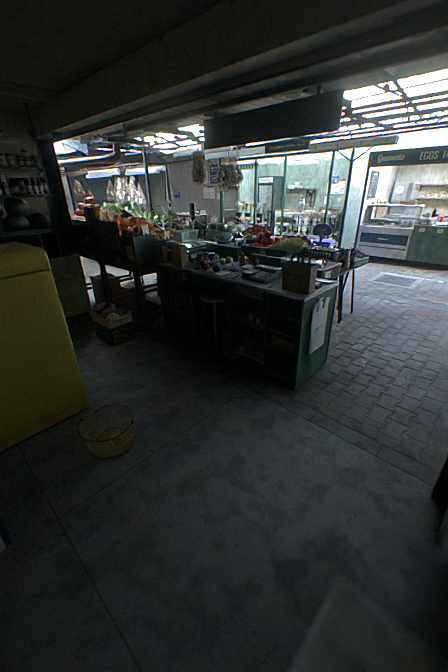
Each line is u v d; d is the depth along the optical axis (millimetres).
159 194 13312
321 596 1332
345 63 1778
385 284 5476
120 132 3618
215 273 2924
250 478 1877
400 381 2774
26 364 2061
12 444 2137
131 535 1581
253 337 2997
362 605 523
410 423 2286
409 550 1492
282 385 2752
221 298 3126
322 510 1684
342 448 2078
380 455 2019
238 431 2241
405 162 6131
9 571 1441
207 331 3330
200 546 1526
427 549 1495
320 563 1448
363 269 6474
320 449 2074
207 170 10968
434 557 234
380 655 467
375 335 3628
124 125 3028
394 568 1424
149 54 1911
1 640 1220
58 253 3786
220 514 1674
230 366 3059
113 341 3464
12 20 1609
